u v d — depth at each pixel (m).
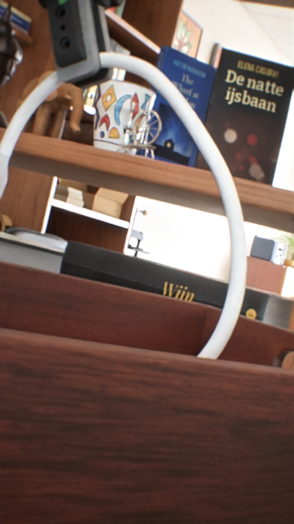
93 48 0.430
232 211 0.392
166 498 0.262
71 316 0.548
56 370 0.222
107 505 0.244
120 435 0.243
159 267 1.069
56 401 0.223
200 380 0.263
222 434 0.276
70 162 1.116
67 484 0.231
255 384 0.284
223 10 5.806
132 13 4.221
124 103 1.156
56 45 0.430
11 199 3.530
